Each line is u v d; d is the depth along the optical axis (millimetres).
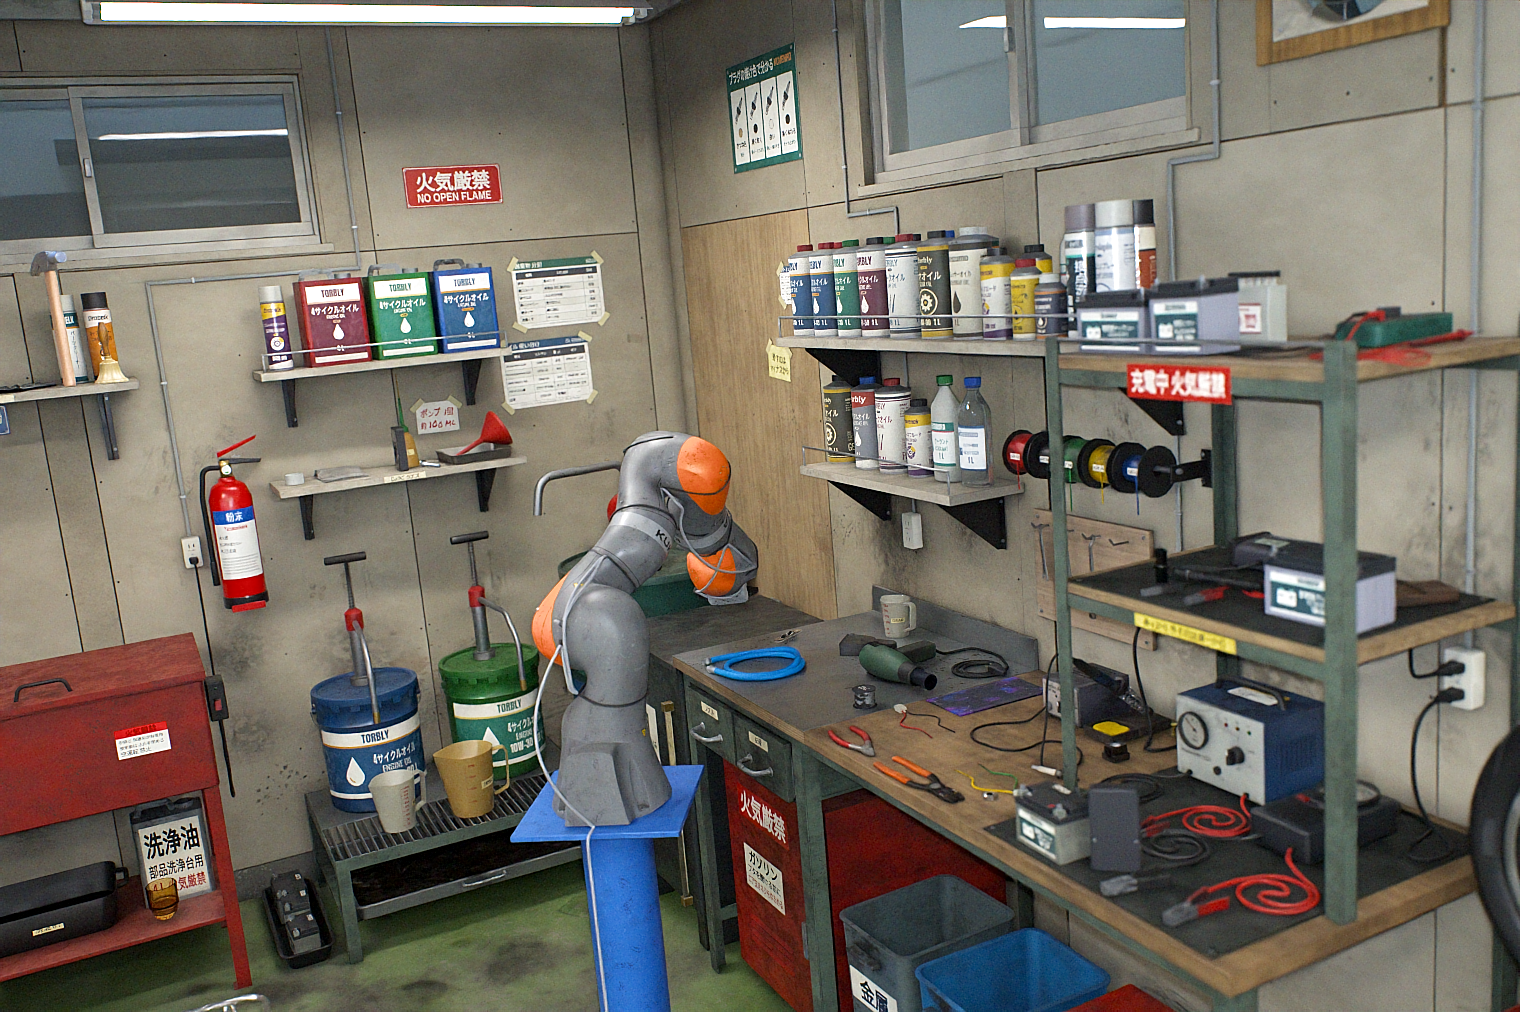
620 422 4360
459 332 3926
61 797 3224
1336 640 1676
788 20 3433
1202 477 2362
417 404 4046
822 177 3402
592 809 2500
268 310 3688
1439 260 1892
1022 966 2617
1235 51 2158
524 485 4237
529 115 4092
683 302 4320
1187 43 2244
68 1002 3490
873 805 2892
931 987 2438
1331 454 1638
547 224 4162
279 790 4009
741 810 3207
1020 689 2765
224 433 3808
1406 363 1623
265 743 3972
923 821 2306
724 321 4068
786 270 3652
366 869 3896
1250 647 1813
